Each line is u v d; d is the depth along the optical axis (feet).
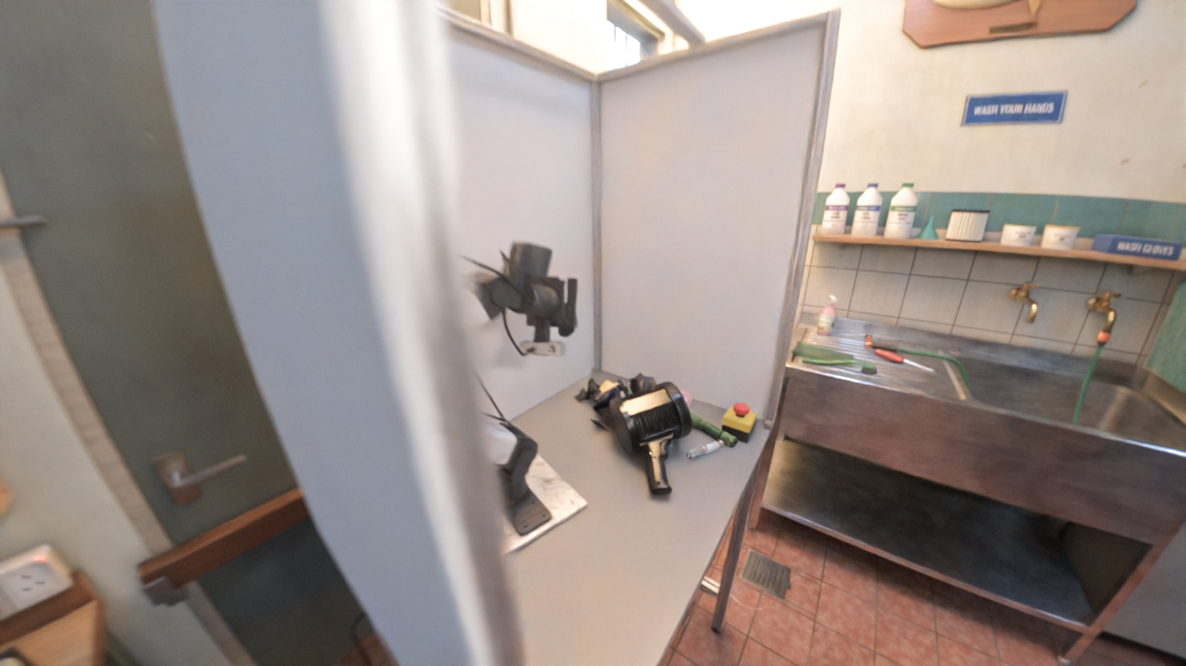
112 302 1.711
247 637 2.501
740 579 4.626
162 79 1.679
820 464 5.785
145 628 1.970
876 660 3.570
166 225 1.836
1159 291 3.189
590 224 3.569
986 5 3.437
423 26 0.256
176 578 1.991
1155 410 2.926
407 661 1.098
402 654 1.126
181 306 1.958
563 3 3.775
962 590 4.173
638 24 5.096
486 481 0.409
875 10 4.139
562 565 1.860
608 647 1.477
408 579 0.582
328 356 0.472
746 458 2.629
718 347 3.175
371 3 0.226
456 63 2.158
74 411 1.641
